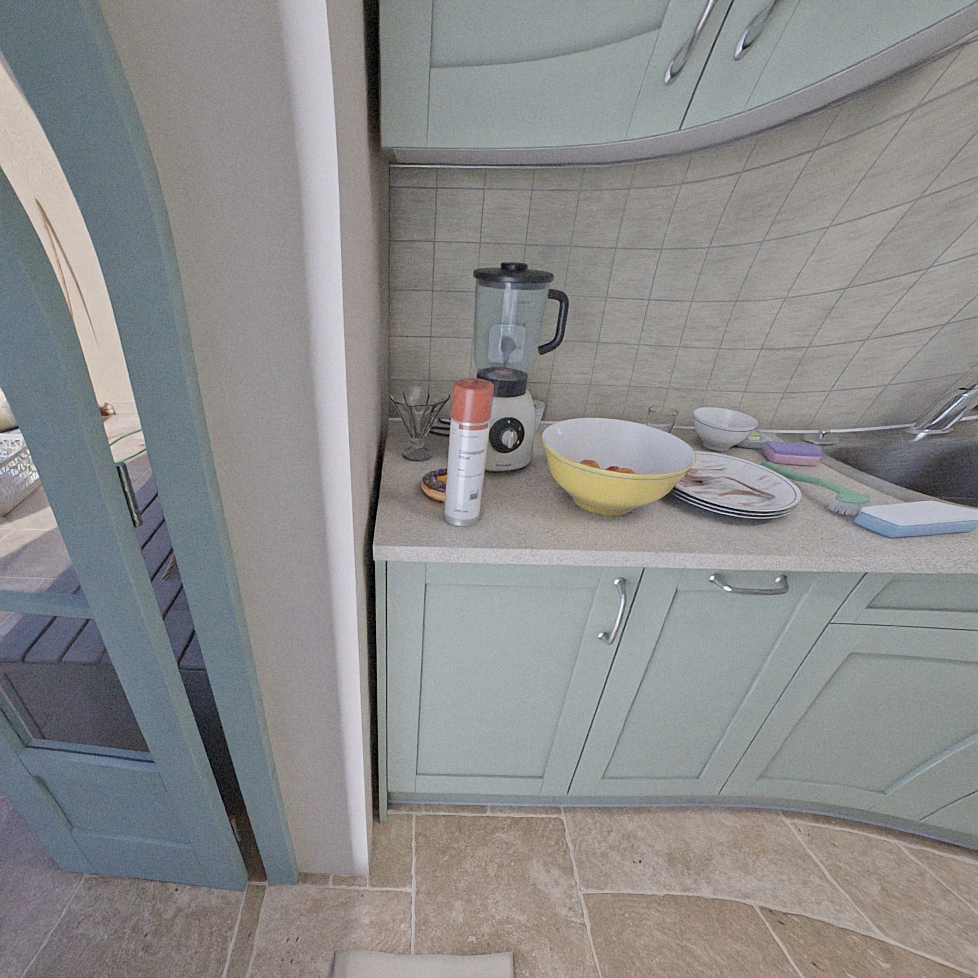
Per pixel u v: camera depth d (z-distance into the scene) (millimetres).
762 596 977
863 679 1094
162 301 549
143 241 518
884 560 870
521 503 1006
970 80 1073
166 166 514
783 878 1333
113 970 1156
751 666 1082
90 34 458
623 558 880
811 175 1092
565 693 1137
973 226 1165
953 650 1027
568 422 1046
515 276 904
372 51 888
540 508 990
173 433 634
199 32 474
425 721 1201
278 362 618
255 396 641
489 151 833
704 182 1079
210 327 596
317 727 993
